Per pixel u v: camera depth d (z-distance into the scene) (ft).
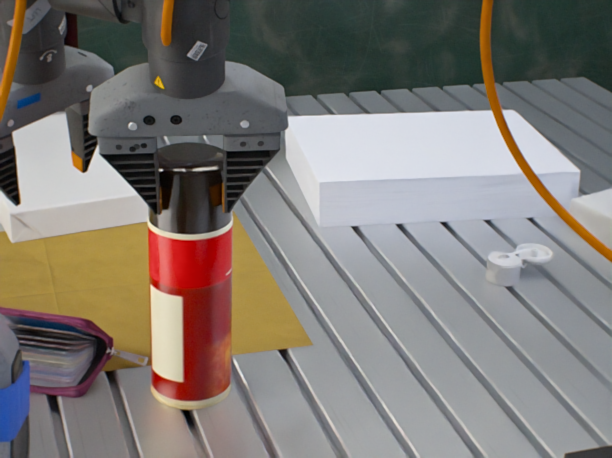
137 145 2.498
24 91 2.816
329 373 3.085
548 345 3.262
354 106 5.197
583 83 5.648
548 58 6.647
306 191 4.157
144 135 2.456
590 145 4.821
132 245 3.776
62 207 3.789
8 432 1.716
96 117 2.420
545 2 6.483
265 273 3.620
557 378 3.100
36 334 3.067
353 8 6.109
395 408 2.939
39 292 3.453
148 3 2.231
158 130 2.450
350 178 3.931
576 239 3.938
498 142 4.316
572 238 3.945
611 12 6.646
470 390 3.030
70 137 3.137
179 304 2.778
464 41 6.393
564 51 6.671
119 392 3.017
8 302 3.389
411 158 4.129
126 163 2.538
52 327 3.063
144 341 3.206
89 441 2.764
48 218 3.780
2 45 2.747
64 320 2.923
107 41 5.764
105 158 2.521
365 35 6.190
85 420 2.844
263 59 6.090
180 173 2.639
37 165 4.101
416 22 6.254
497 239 3.917
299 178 4.287
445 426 2.872
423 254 3.860
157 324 2.839
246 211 4.163
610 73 6.811
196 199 2.665
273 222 3.986
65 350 2.963
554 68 6.692
